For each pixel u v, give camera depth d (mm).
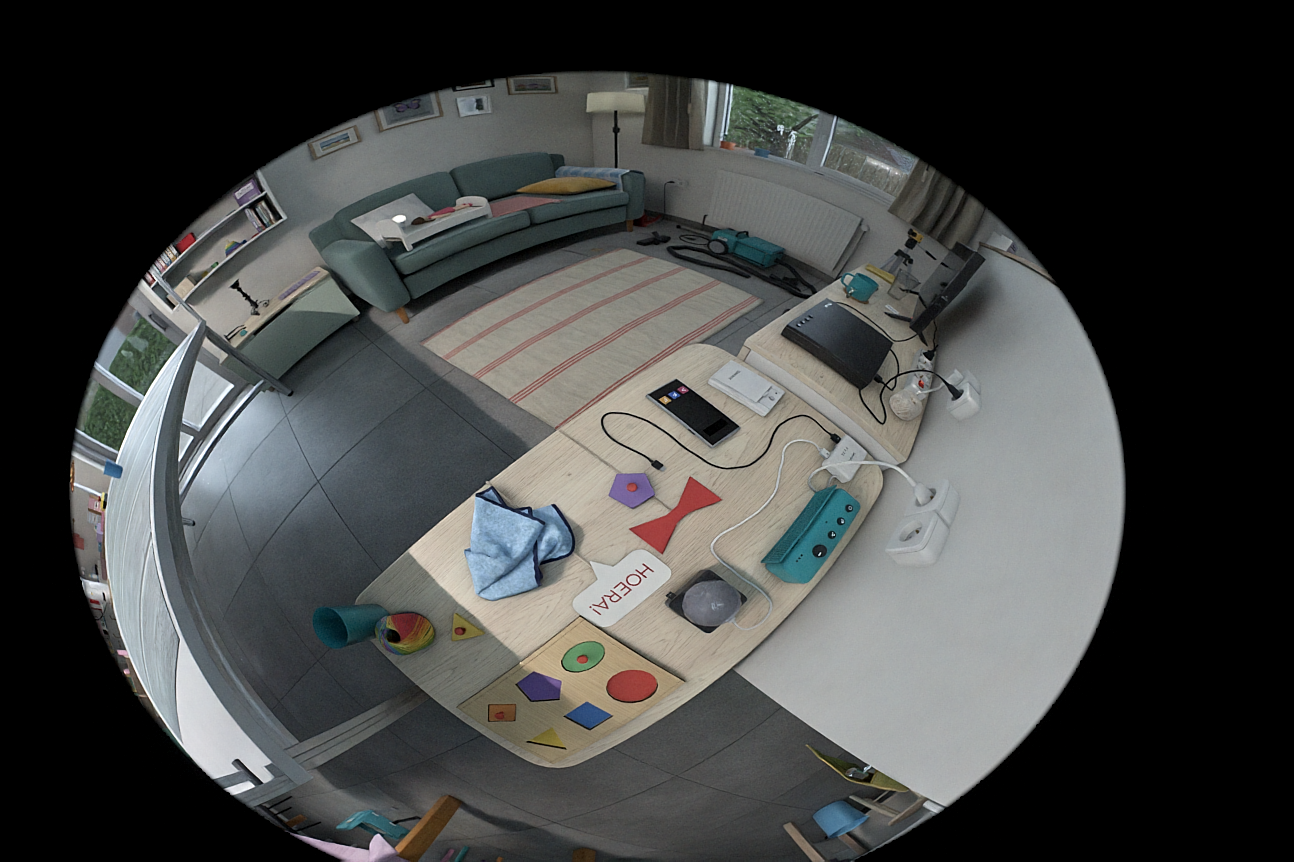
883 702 149
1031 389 143
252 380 1002
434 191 813
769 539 468
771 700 752
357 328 1274
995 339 251
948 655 129
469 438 1033
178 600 141
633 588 450
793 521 475
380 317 1286
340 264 765
